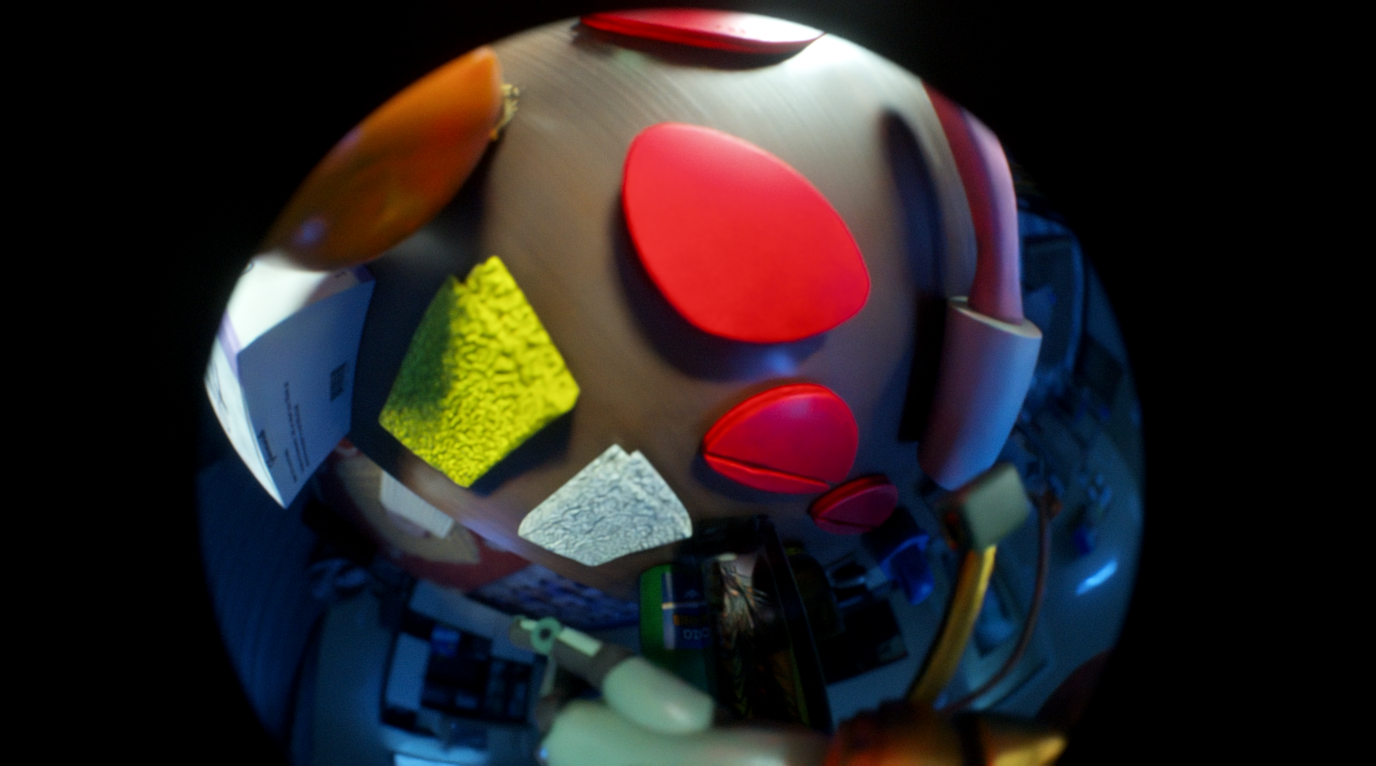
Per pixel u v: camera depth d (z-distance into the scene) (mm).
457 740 1312
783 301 64
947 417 80
